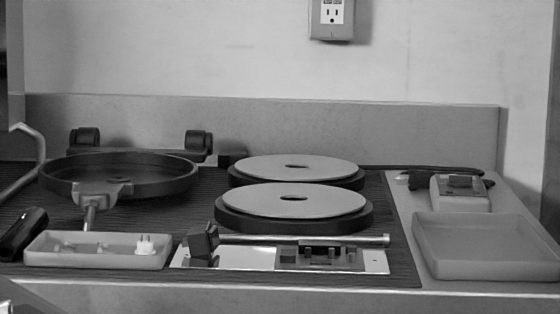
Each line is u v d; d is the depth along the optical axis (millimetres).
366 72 1575
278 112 1566
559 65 1550
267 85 1583
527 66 1566
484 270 1022
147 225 1195
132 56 1581
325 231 1156
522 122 1582
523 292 994
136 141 1580
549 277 1022
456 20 1556
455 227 1216
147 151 1422
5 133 1584
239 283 1003
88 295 1002
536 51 1561
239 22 1566
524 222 1187
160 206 1289
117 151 1421
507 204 1357
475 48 1563
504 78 1570
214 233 1072
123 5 1567
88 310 1005
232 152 1523
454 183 1306
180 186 1266
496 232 1202
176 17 1568
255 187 1292
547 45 1559
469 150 1568
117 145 1582
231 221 1181
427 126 1563
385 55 1569
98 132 1500
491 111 1556
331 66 1574
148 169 1403
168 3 1564
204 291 998
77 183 1215
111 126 1577
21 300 770
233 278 1008
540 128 1583
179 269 1029
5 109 1444
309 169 1410
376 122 1564
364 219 1193
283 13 1562
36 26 1576
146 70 1584
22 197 1317
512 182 1599
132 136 1579
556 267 1020
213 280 1006
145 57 1580
